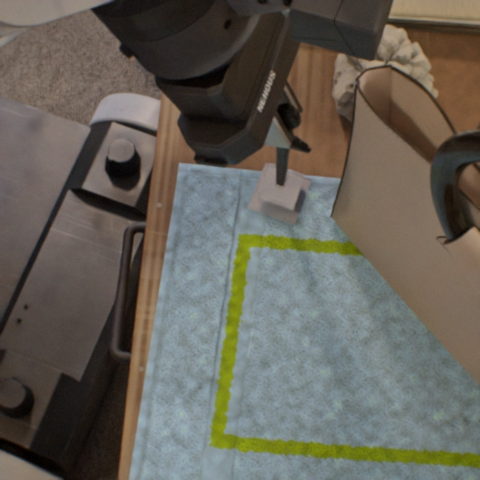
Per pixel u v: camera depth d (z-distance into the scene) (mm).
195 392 800
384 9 527
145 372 809
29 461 1396
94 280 1413
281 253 839
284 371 806
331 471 780
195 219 849
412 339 816
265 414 794
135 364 811
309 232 846
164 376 804
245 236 844
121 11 571
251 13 591
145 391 800
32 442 1316
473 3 902
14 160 1498
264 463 781
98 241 1432
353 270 835
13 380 1305
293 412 795
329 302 826
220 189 858
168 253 839
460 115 889
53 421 1337
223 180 861
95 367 1381
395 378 805
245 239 843
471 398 799
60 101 1722
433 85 898
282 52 681
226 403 797
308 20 533
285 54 685
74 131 1514
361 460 783
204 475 778
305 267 836
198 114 668
